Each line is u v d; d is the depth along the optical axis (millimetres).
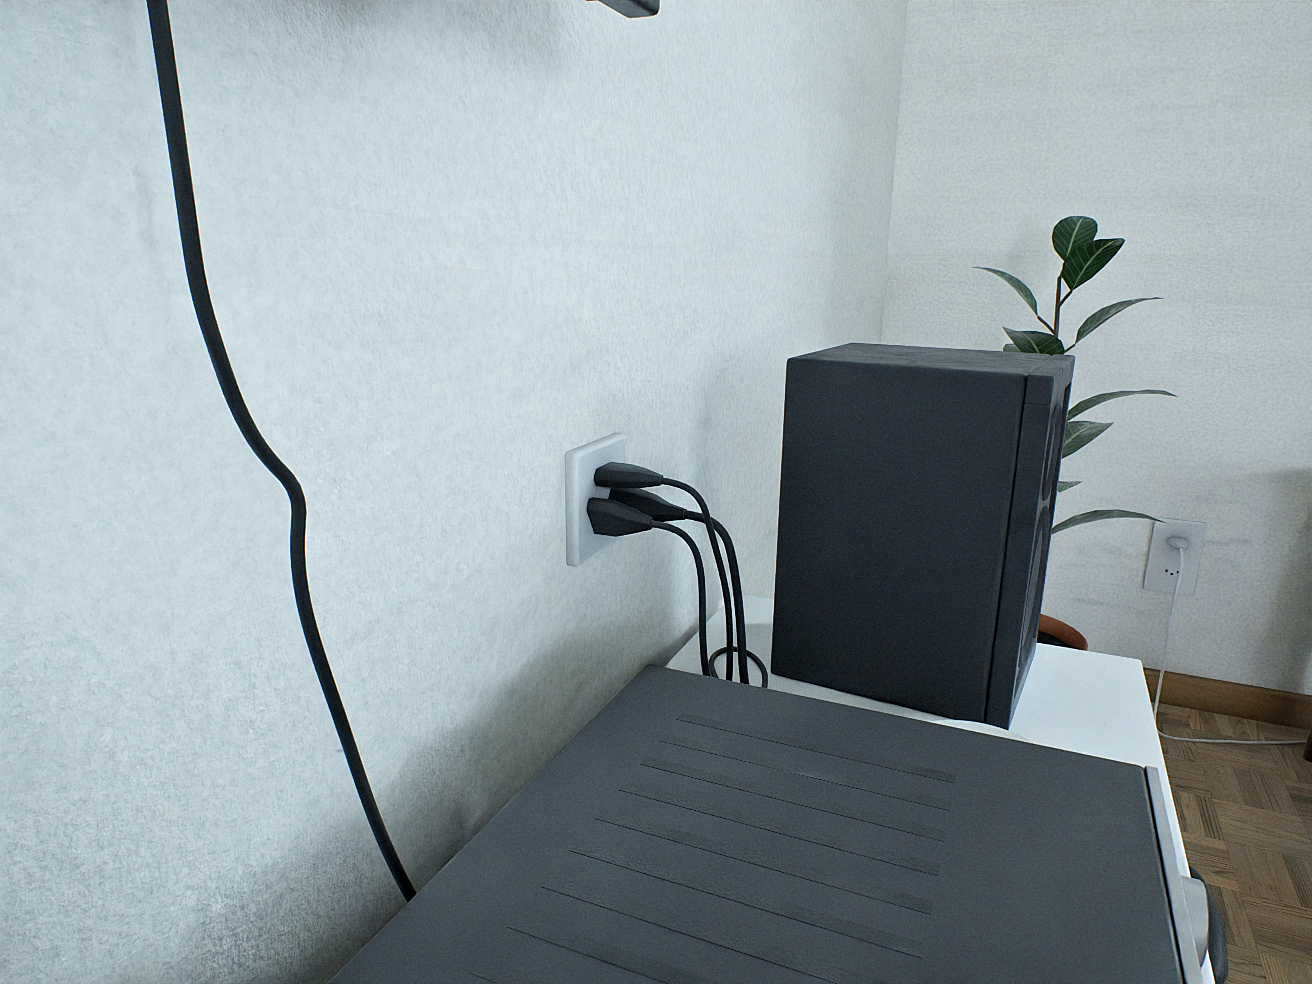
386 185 426
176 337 332
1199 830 1350
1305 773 1505
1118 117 1551
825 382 697
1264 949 1117
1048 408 622
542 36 535
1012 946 336
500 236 519
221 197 343
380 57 413
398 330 446
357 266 414
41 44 277
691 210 786
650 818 409
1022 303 1681
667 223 741
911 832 401
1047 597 1789
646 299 719
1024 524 647
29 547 291
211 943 381
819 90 1138
